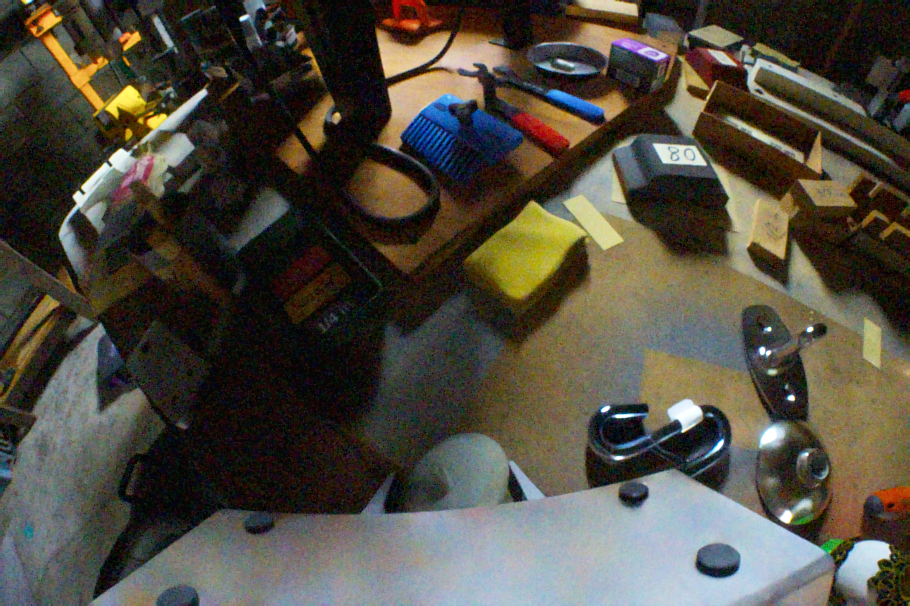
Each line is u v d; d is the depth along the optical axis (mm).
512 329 267
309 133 403
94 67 989
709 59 385
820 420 195
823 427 192
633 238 295
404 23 549
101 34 487
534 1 544
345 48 311
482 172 327
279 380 225
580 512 58
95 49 506
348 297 284
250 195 387
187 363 248
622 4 534
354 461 195
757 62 391
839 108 335
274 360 275
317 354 252
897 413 179
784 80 366
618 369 242
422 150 341
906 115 272
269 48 495
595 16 530
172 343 260
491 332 268
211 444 206
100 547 941
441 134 344
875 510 140
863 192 254
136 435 1186
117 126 609
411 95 418
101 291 279
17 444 1192
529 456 221
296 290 300
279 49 515
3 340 1270
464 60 458
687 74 425
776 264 263
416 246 291
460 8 413
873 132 318
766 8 911
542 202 326
